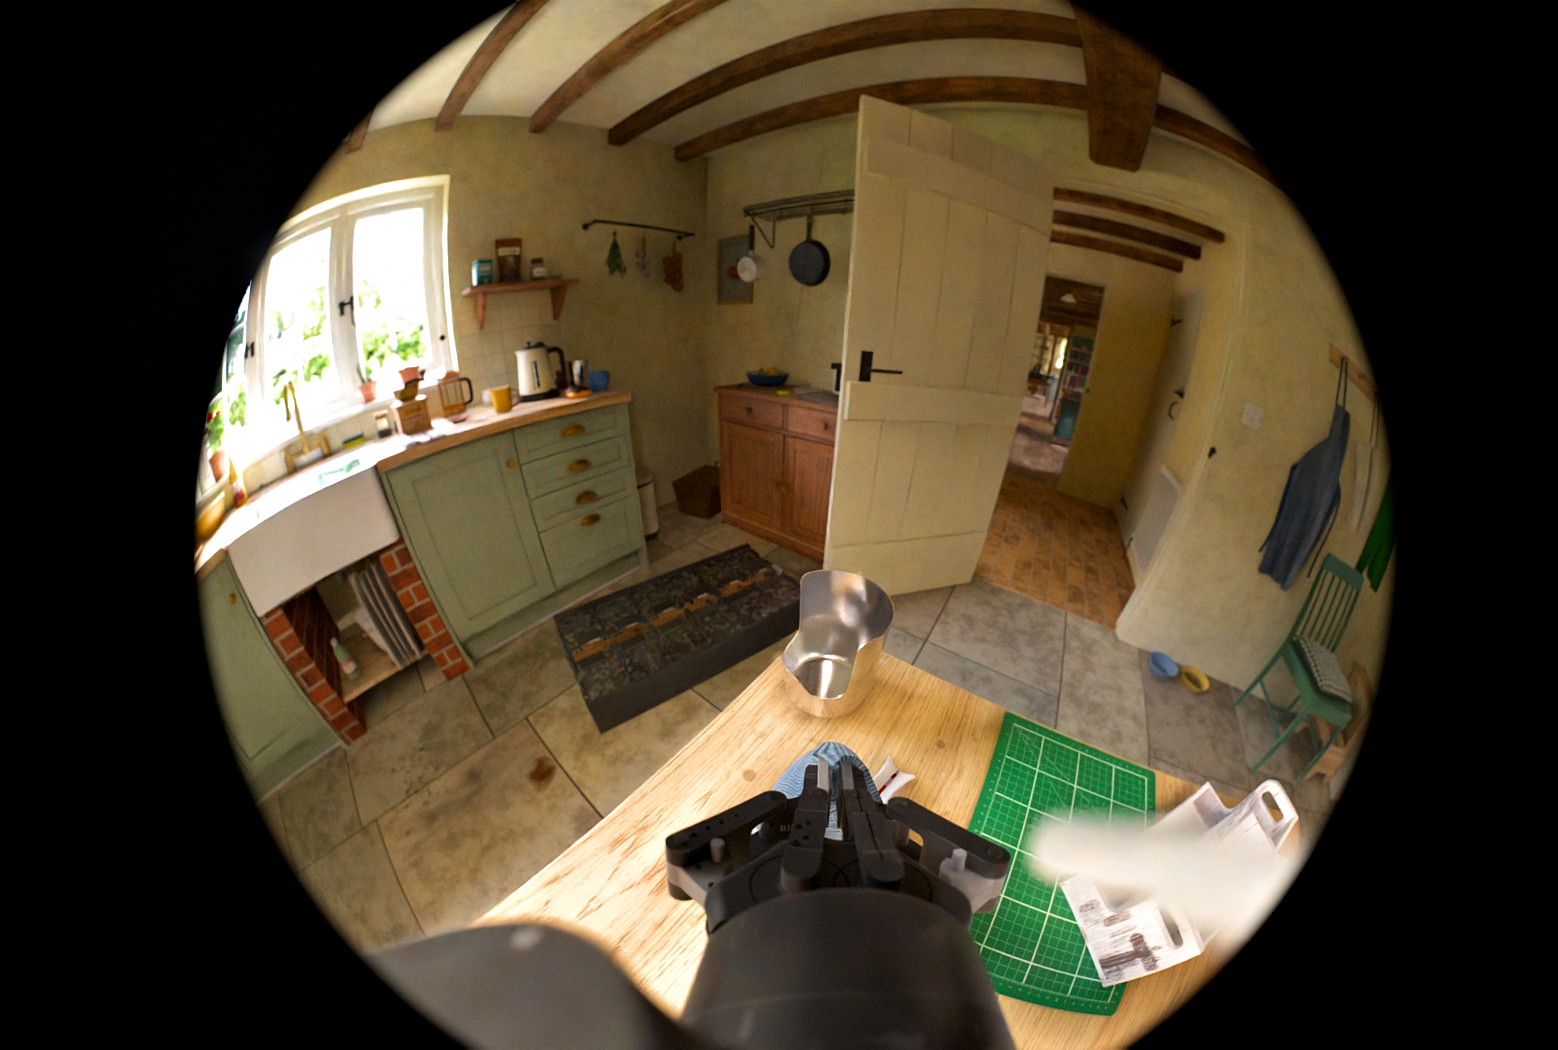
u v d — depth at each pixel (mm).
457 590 1136
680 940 212
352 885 389
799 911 64
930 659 1504
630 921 218
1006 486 3335
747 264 1675
